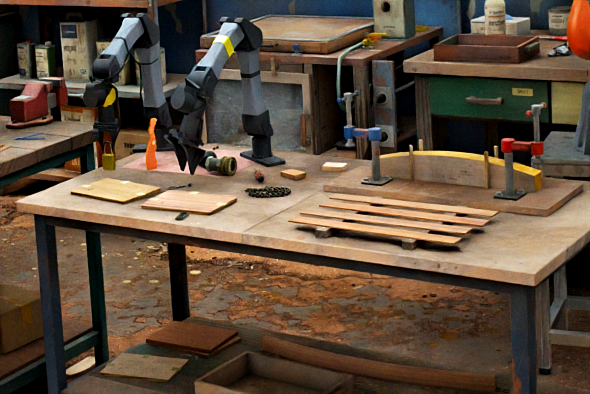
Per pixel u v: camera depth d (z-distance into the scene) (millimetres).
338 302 5813
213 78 4424
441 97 5803
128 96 7223
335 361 4473
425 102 5861
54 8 8094
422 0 6685
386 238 3772
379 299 5808
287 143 6423
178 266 5011
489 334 5349
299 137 6515
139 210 4226
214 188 4394
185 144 4384
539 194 3980
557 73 5473
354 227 3801
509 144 3947
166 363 4620
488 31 5977
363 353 4595
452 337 5349
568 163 4807
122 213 4210
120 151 7421
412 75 6773
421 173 4211
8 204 7693
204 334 4802
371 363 4396
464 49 5730
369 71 6606
